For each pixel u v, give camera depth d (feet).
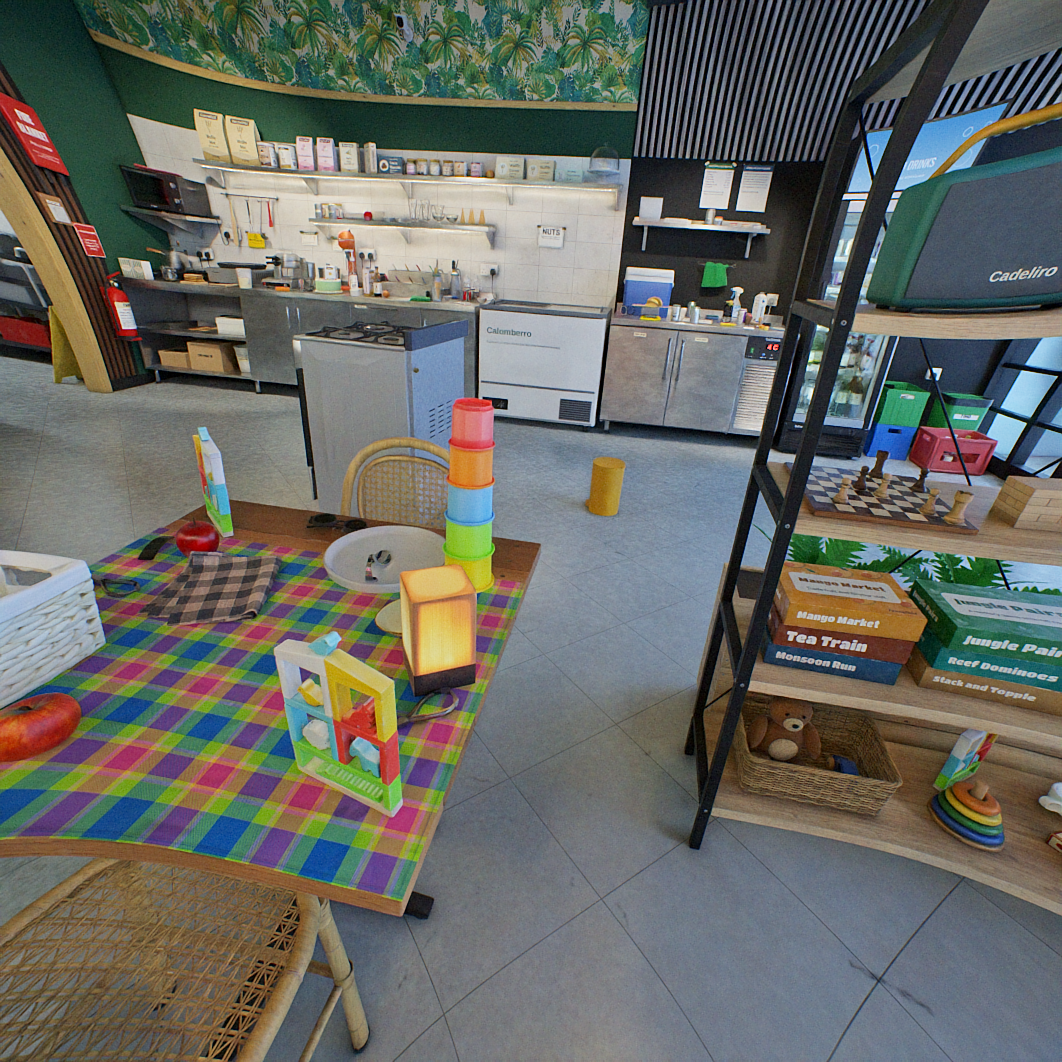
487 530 3.395
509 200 15.325
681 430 16.360
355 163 15.343
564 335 14.520
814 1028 3.797
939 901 4.569
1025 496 3.429
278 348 16.198
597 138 14.536
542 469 12.807
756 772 4.505
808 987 3.951
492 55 14.262
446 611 2.524
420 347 8.288
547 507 10.917
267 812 2.090
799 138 13.790
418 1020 3.621
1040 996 4.261
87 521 9.293
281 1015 2.420
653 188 14.767
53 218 14.835
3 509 9.503
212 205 17.084
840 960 4.110
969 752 4.689
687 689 6.523
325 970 3.199
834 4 12.975
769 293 15.277
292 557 3.759
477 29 14.139
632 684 6.541
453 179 14.740
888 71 3.007
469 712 2.605
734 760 4.951
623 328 14.169
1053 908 4.231
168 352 17.405
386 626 3.057
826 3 12.982
